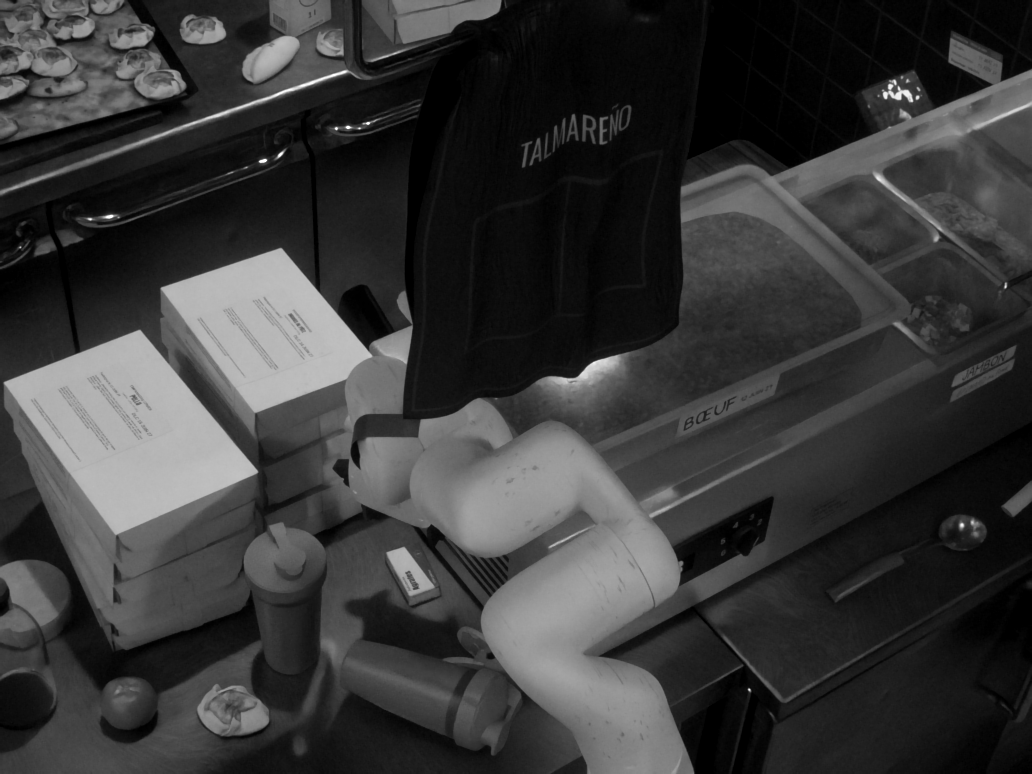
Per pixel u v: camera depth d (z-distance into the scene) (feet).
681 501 6.548
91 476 6.397
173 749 6.575
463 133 4.541
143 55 9.696
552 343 5.315
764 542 7.132
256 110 9.702
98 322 10.034
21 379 6.721
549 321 5.227
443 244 4.787
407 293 5.064
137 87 9.528
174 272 10.139
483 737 6.493
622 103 4.811
